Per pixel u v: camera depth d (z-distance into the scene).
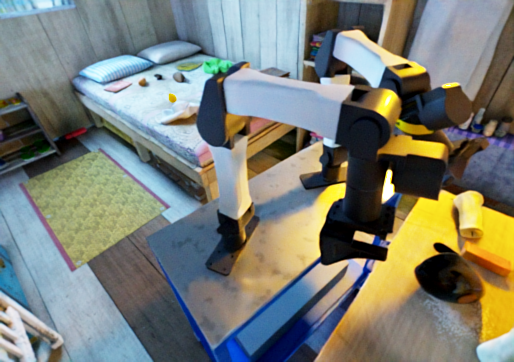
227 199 0.592
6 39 2.176
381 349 0.480
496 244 0.632
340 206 0.448
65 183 2.201
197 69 2.565
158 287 1.486
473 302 0.514
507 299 0.536
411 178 0.341
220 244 0.728
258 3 2.230
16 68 2.291
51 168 2.371
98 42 2.647
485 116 1.578
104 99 2.200
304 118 0.372
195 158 1.574
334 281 1.185
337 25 1.892
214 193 1.737
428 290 0.510
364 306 0.538
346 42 0.626
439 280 0.490
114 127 2.673
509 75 1.420
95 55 2.674
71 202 2.027
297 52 2.213
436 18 1.419
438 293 0.500
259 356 1.008
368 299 0.548
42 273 1.583
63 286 1.515
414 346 0.481
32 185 2.199
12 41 2.206
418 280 0.518
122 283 1.513
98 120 2.868
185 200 1.995
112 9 2.621
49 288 1.509
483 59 1.422
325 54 0.686
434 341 0.486
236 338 1.014
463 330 0.497
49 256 1.671
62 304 1.436
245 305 0.611
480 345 0.478
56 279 1.549
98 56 2.696
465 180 1.843
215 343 0.555
